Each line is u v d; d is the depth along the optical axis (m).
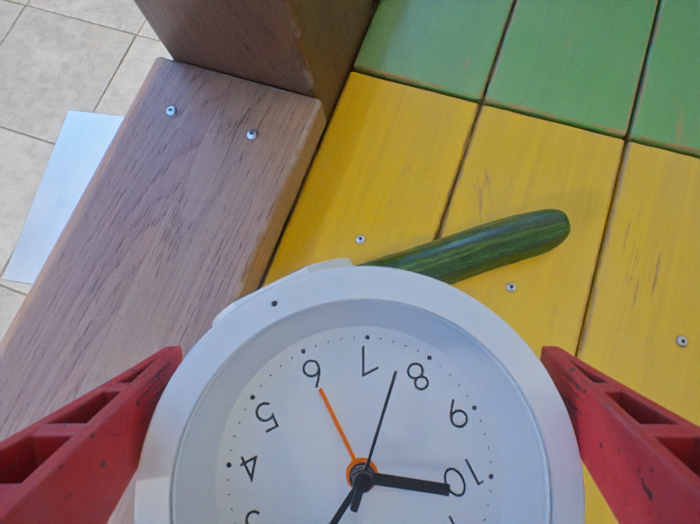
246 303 0.093
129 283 0.332
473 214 0.378
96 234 0.345
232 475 0.097
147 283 0.330
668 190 0.370
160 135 0.365
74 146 0.993
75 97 1.615
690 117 0.386
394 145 0.401
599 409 0.084
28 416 0.311
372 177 0.394
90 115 1.013
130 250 0.339
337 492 0.097
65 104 1.610
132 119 0.371
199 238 0.337
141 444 0.091
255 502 0.096
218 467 0.097
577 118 0.394
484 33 0.426
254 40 0.325
